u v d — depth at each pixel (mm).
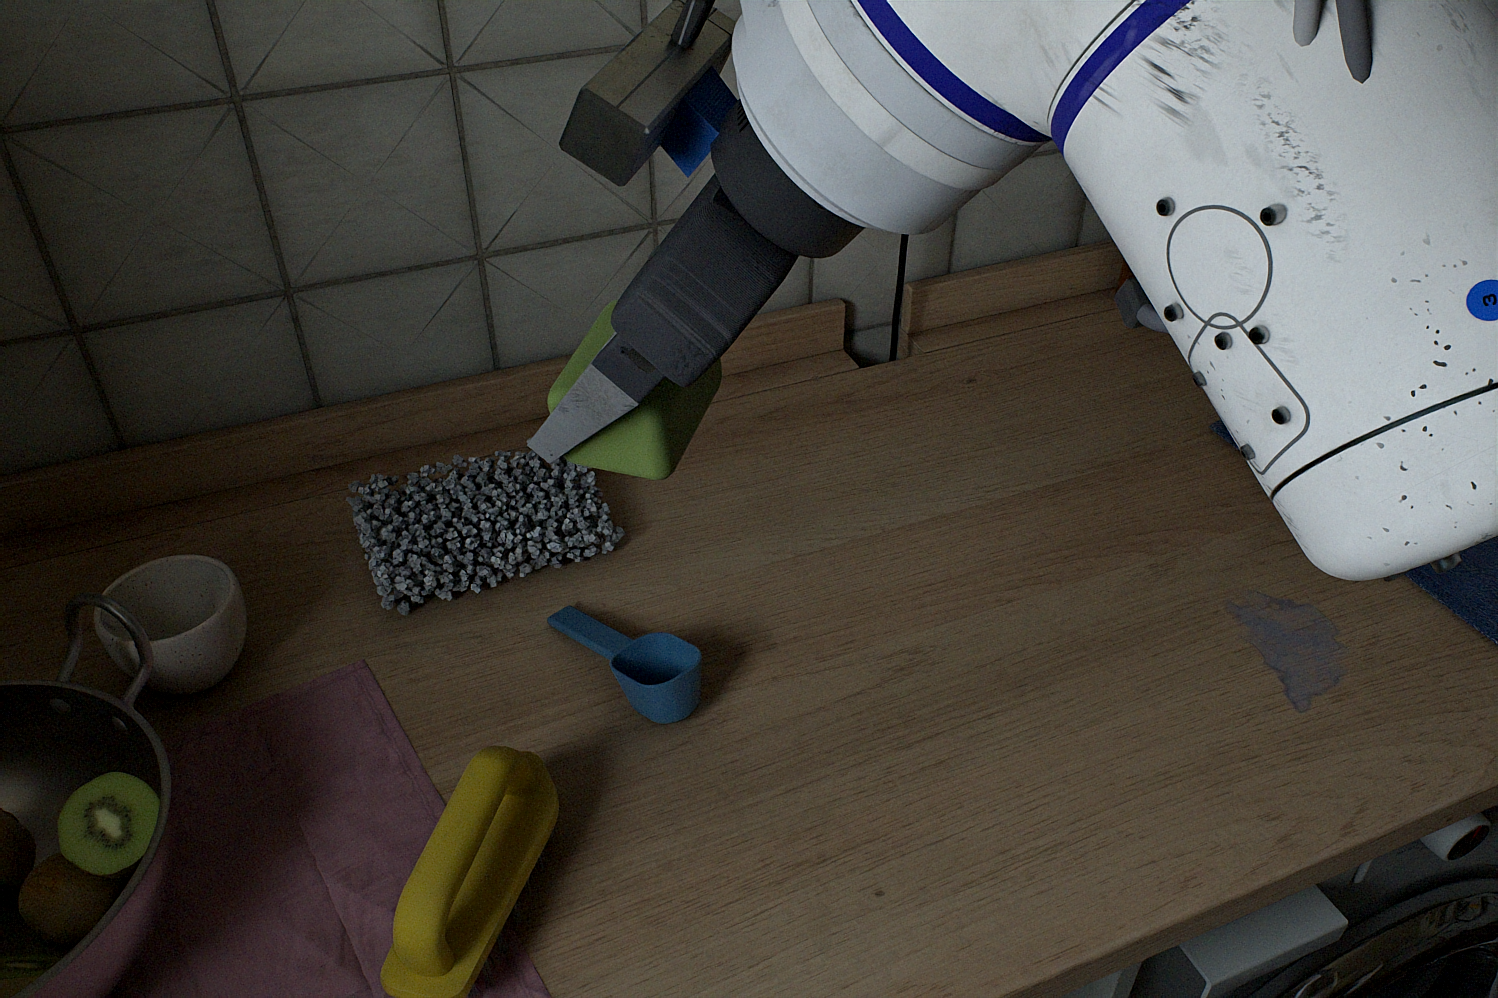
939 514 971
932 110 335
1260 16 261
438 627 869
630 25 916
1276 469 286
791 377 1128
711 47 416
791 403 1094
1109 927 684
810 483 1002
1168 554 934
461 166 929
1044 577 913
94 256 861
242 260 904
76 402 918
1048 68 302
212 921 683
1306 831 735
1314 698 819
